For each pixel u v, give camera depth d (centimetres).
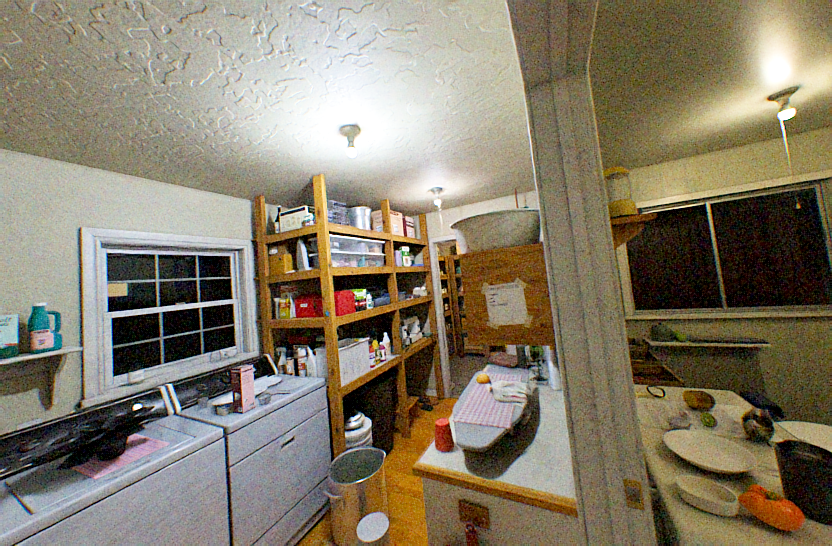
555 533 81.2
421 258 381.3
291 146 168.2
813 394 221.3
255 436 156.2
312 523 183.3
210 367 208.2
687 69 133.6
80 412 142.7
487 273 91.1
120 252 183.3
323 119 144.5
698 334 252.6
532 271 84.9
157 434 142.1
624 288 276.6
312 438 189.0
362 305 239.7
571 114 67.4
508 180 273.2
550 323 82.5
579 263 65.3
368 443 216.9
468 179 258.7
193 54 98.8
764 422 106.9
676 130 198.9
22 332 141.1
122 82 107.9
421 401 354.3
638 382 175.1
